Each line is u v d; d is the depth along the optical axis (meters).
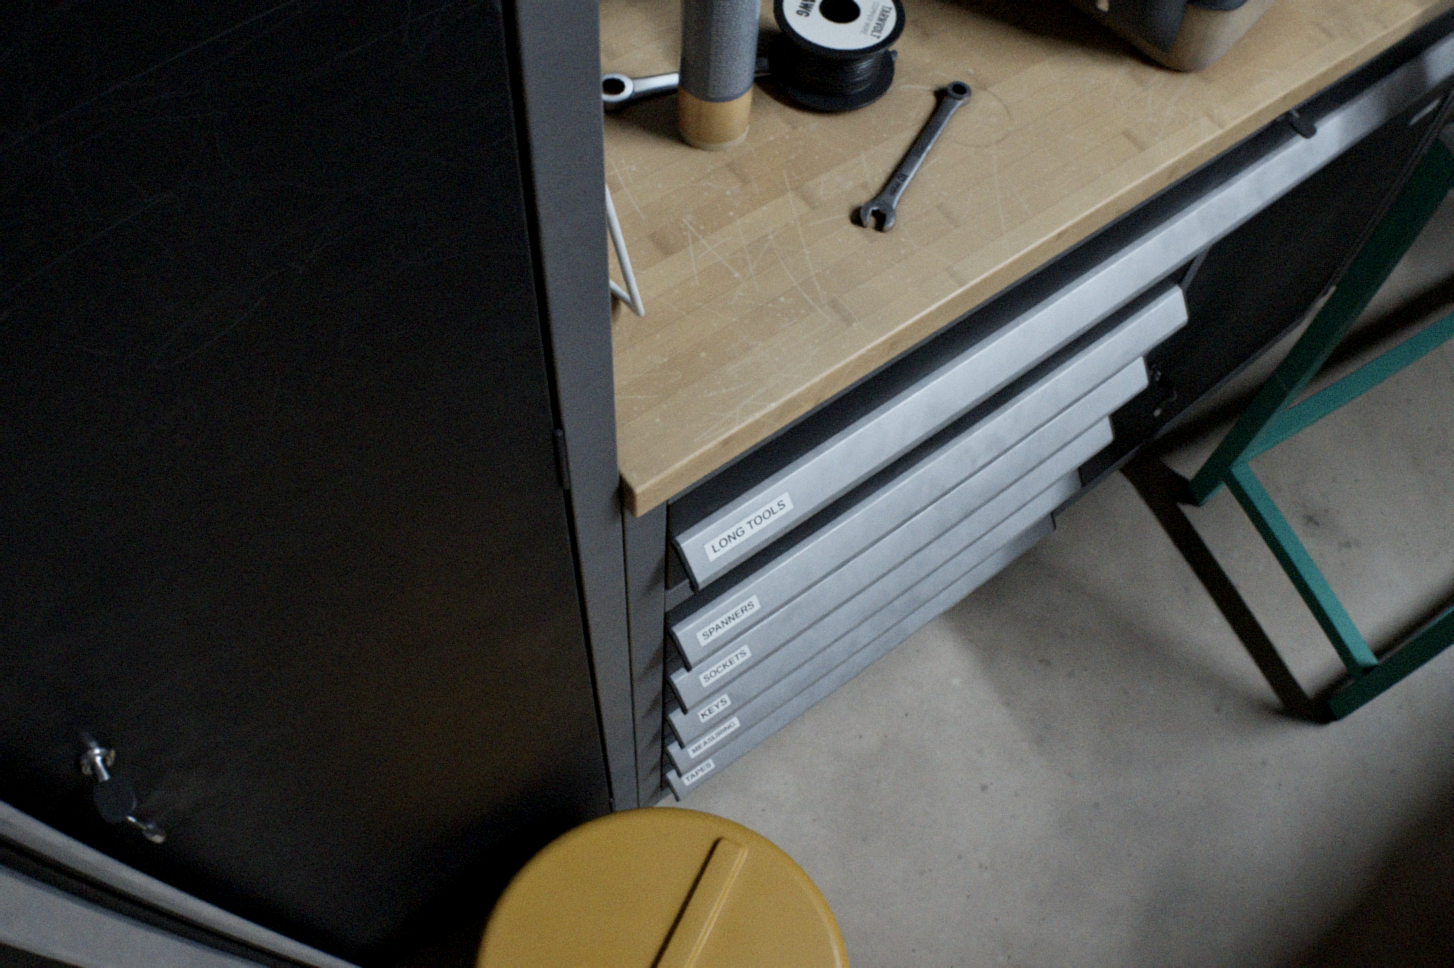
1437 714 1.632
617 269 0.765
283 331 0.423
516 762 1.011
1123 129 0.842
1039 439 1.224
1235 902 1.507
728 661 1.111
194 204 0.349
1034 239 0.790
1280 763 1.598
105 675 0.513
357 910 1.077
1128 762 1.597
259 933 0.851
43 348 0.349
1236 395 1.873
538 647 0.831
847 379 0.762
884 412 0.879
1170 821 1.560
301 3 0.317
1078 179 0.817
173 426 0.421
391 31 0.347
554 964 1.088
